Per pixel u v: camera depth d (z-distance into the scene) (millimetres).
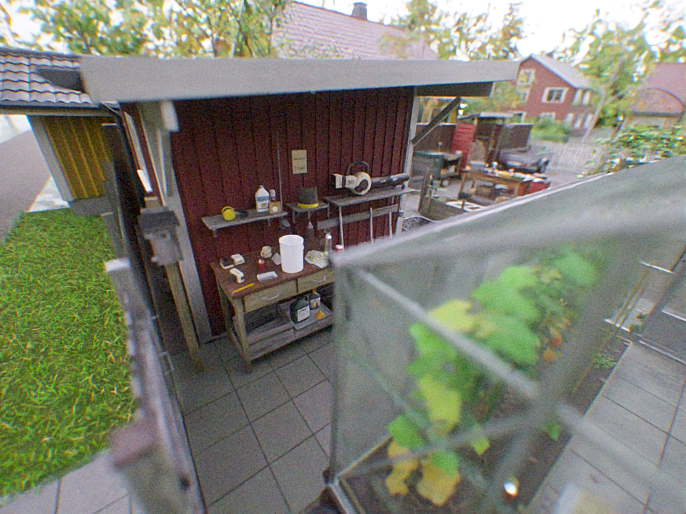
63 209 5992
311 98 2546
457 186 9179
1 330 2924
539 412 556
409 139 3436
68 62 5478
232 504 1732
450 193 8372
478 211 1640
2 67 4794
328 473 1894
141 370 1279
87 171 5431
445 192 8450
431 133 9248
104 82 1106
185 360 2669
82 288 3523
